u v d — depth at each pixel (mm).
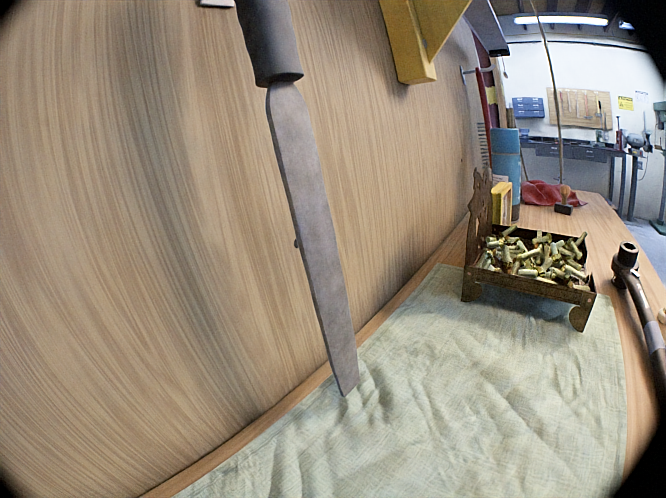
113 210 115
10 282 74
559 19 1237
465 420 155
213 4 119
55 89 76
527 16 1451
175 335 149
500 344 212
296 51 111
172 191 137
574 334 180
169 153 132
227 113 152
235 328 181
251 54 108
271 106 115
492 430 138
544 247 245
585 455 78
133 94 108
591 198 496
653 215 1439
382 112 270
